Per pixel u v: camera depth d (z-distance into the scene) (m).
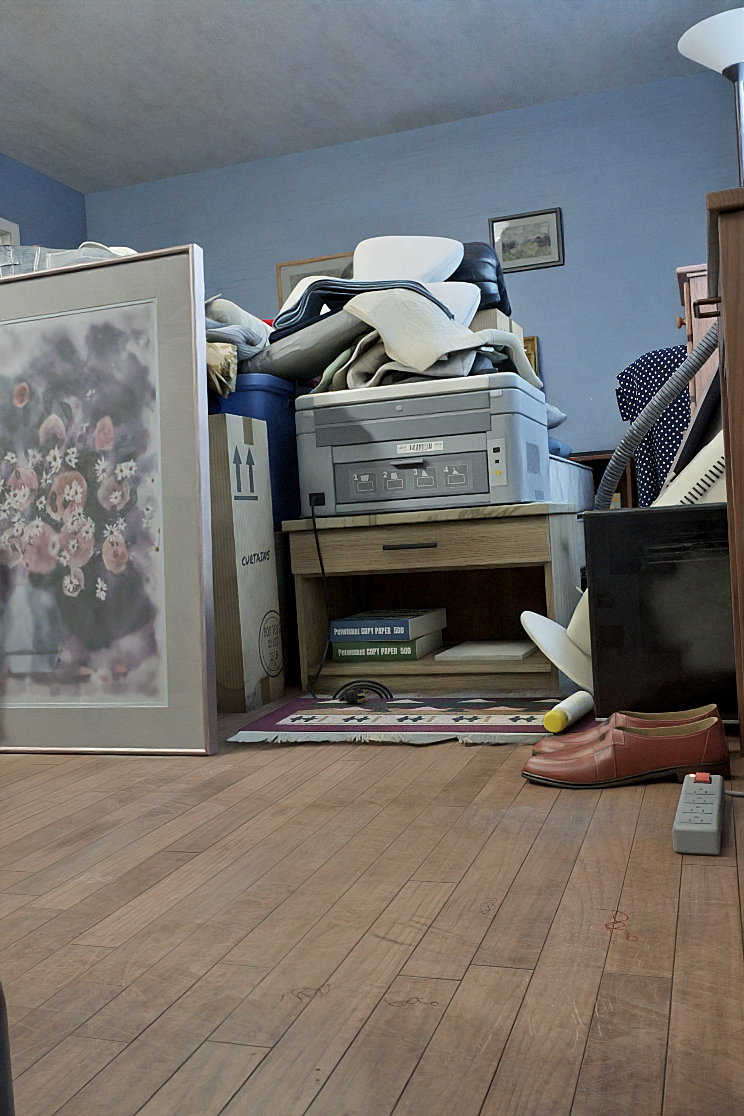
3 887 1.158
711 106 4.709
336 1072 0.716
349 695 2.127
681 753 1.408
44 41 4.038
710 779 1.295
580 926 0.942
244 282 5.518
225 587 2.200
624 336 4.886
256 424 2.326
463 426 2.268
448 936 0.939
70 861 1.238
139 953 0.946
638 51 4.466
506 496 2.246
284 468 2.612
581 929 0.935
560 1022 0.766
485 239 5.080
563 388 4.992
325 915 1.010
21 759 1.864
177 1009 0.828
